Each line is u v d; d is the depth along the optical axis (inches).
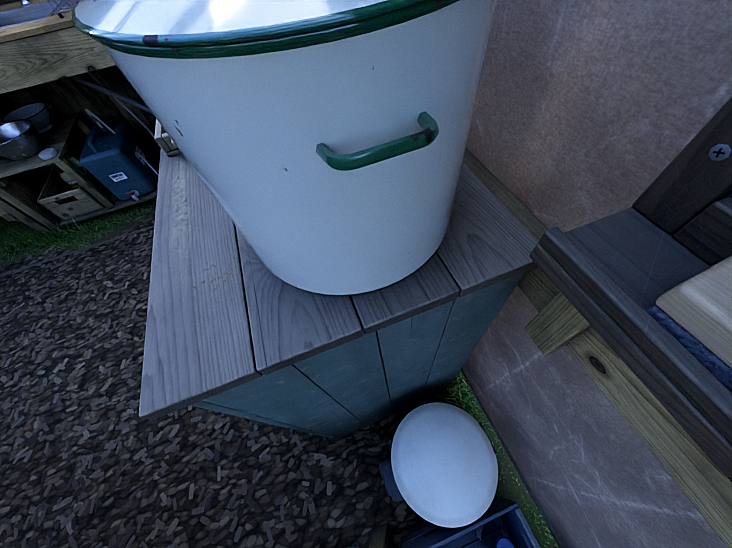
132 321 54.68
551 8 11.41
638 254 6.87
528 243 13.02
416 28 5.13
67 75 48.37
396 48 5.20
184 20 4.68
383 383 22.97
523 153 15.40
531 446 27.07
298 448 40.39
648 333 5.40
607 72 10.35
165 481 39.77
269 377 13.27
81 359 51.35
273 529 35.80
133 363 49.94
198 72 5.17
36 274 64.00
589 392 17.01
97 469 41.39
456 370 30.93
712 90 8.07
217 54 4.84
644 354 5.65
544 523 33.69
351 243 9.28
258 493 37.98
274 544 35.02
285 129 5.93
